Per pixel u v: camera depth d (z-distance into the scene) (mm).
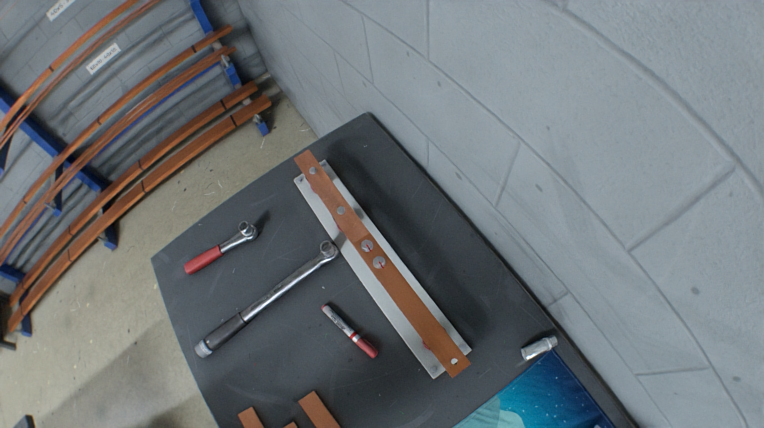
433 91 552
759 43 116
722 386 285
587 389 580
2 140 817
